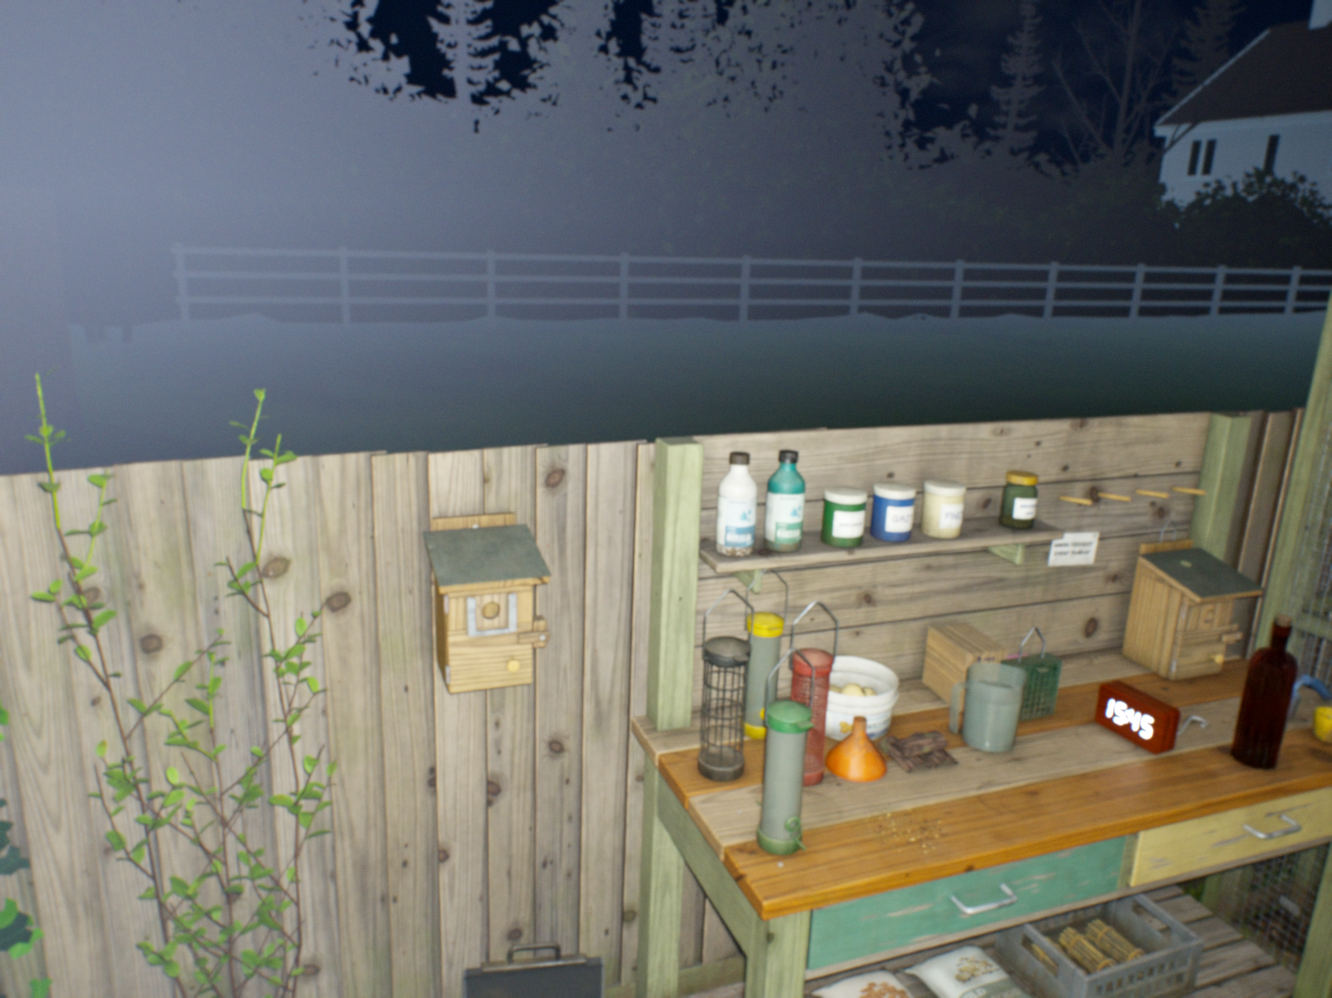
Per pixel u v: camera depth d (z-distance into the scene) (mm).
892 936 1636
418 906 2028
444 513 1823
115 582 1664
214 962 1904
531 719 2010
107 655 1685
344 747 1875
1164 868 1842
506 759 2004
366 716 1881
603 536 1950
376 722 1895
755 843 1622
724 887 1710
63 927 1779
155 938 1850
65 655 1669
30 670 1648
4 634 1616
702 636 1997
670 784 1825
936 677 2157
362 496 1771
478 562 1721
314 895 1938
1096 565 2329
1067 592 2319
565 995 1944
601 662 2023
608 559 1970
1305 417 2403
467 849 2032
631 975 2262
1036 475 2073
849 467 2015
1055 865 1732
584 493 1923
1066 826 1700
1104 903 2429
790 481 1854
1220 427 2312
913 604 2167
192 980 1891
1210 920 2469
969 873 1661
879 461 2037
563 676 2004
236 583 1591
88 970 1820
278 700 1804
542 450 1855
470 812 2014
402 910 2010
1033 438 2162
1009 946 2276
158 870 1821
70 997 1816
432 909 2048
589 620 1983
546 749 2028
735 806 1722
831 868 1567
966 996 2110
